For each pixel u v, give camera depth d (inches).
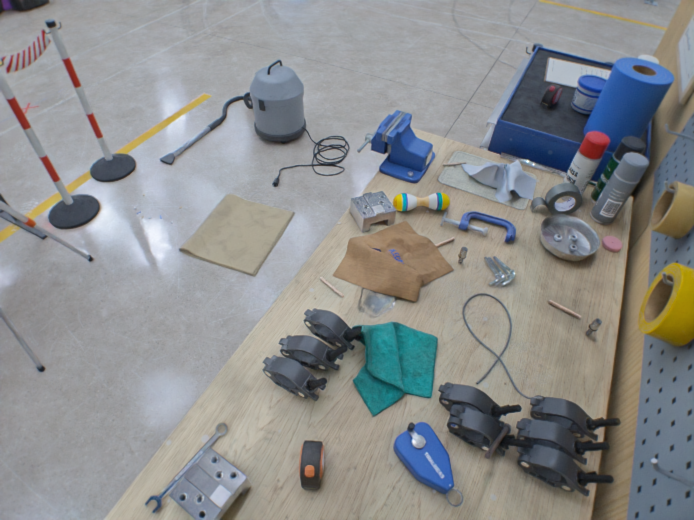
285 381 32.92
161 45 154.44
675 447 21.77
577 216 47.16
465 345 36.19
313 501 28.14
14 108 75.31
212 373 71.18
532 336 36.90
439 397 31.65
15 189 100.46
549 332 37.20
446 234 44.75
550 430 29.04
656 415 25.06
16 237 90.17
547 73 62.85
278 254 88.80
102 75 138.72
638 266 41.35
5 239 89.71
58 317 77.35
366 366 32.97
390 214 44.14
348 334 34.08
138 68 142.17
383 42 159.64
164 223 93.93
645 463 24.01
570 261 42.73
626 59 47.29
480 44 161.40
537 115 55.01
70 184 101.96
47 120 120.50
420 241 42.90
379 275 39.81
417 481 29.11
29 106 125.56
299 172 106.70
